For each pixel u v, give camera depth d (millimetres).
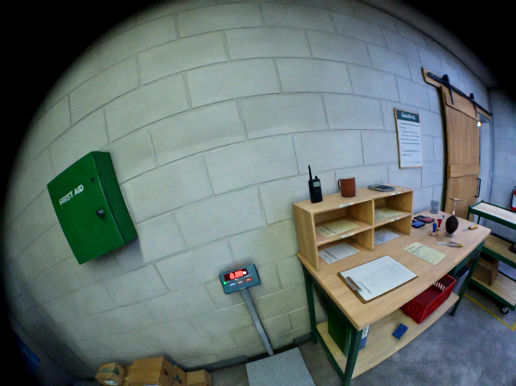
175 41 427
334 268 849
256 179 850
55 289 673
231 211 880
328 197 902
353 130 863
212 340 1196
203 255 929
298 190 929
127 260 806
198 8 346
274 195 907
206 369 1314
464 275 1169
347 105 788
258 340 1316
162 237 826
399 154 988
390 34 573
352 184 801
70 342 843
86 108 416
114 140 558
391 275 697
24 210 418
